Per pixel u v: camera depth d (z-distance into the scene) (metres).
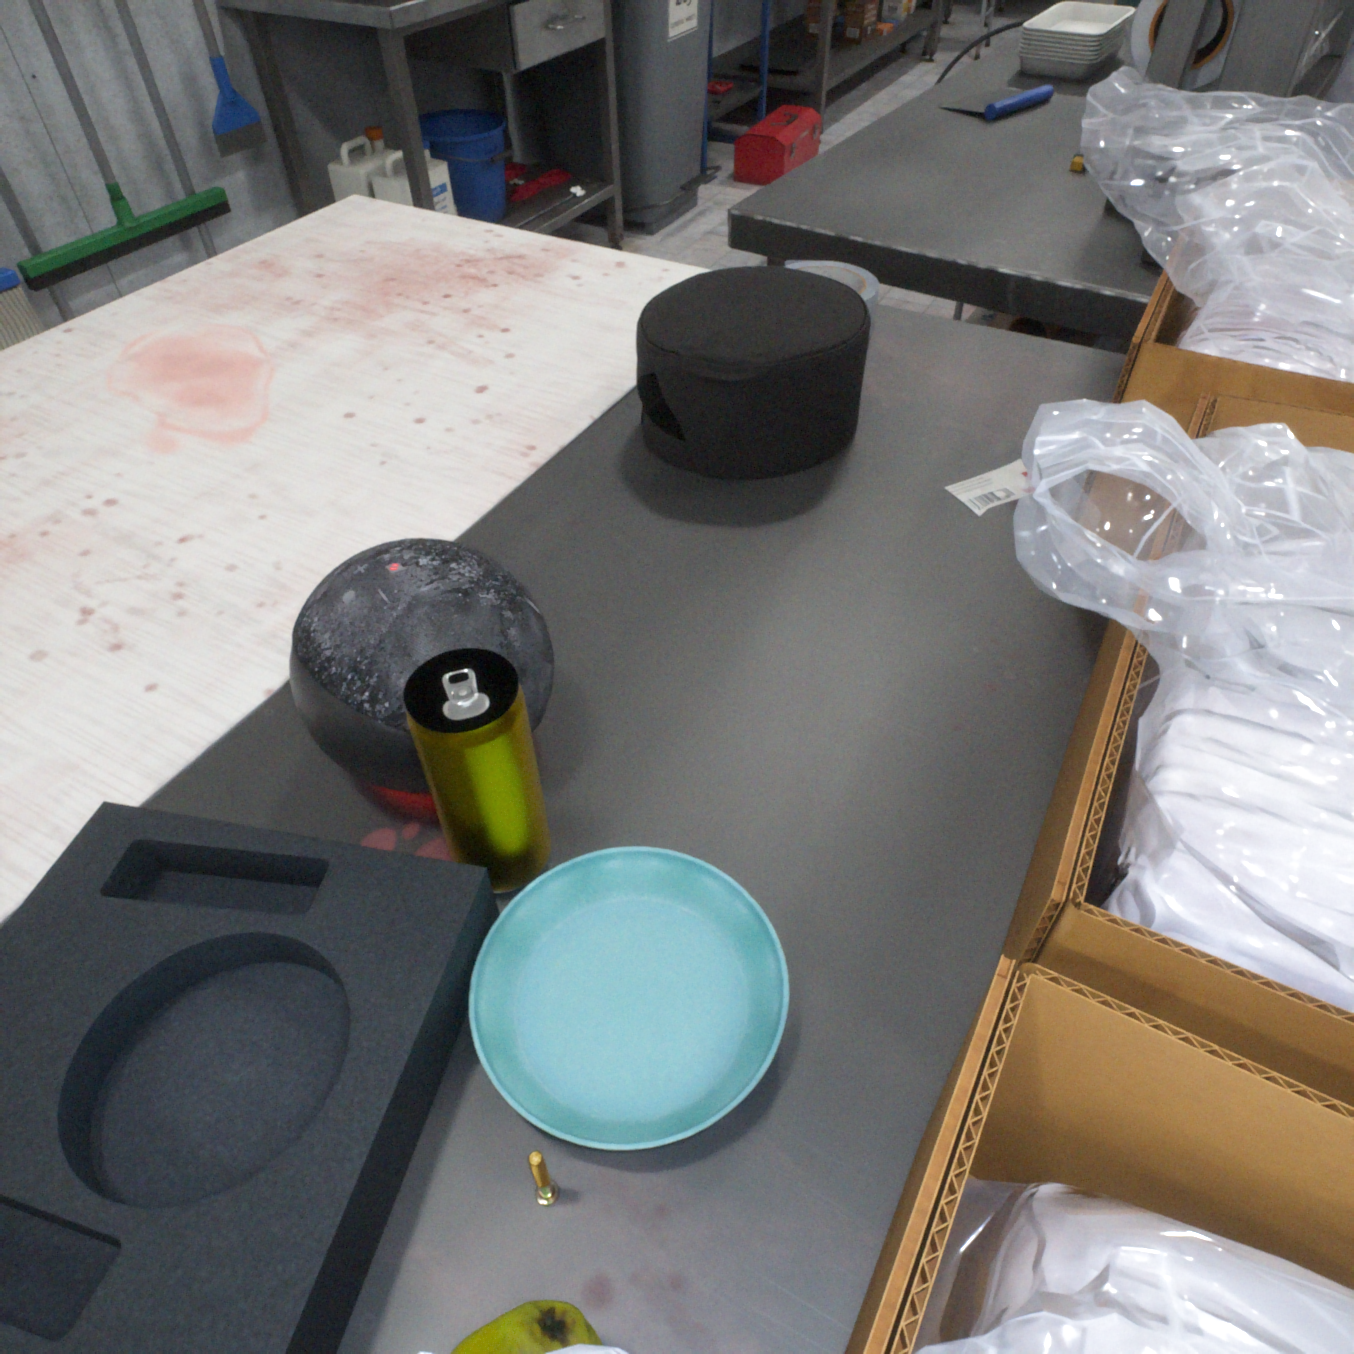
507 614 0.495
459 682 0.427
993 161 1.316
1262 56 1.008
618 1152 0.408
